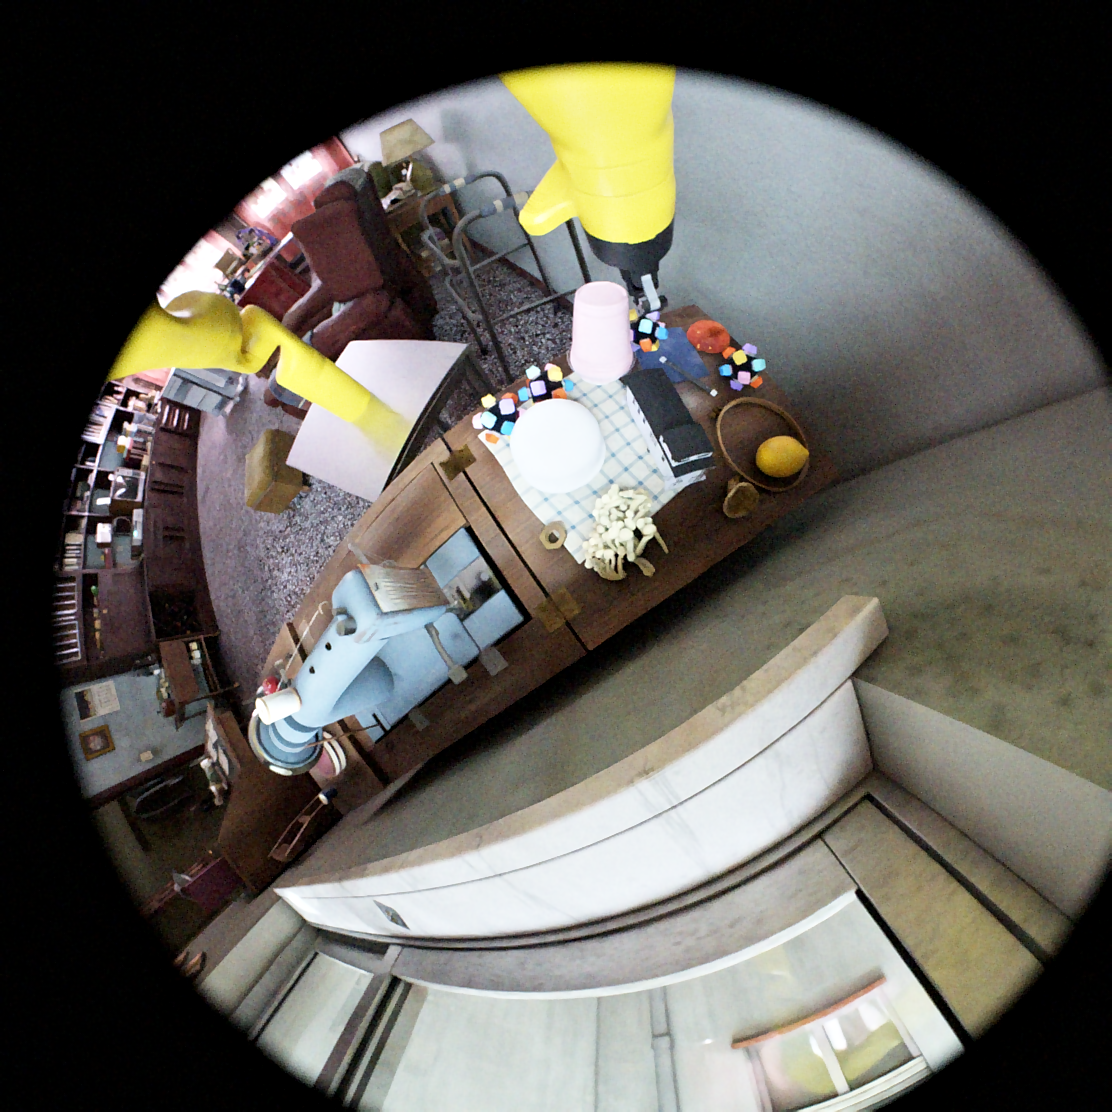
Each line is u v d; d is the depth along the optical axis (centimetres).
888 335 21.0
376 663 38.3
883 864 7.7
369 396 36.7
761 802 12.8
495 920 14.5
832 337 31.0
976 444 15.6
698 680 24.6
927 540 14.5
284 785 63.5
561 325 97.7
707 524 38.3
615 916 14.3
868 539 23.0
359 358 35.0
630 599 39.5
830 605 19.4
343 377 28.2
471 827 22.2
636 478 37.4
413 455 43.1
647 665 37.6
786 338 40.2
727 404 34.8
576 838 12.9
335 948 16.5
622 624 39.9
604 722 29.2
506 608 38.8
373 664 37.6
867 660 12.0
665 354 34.4
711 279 39.2
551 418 28.4
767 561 43.7
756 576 40.6
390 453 39.0
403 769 43.3
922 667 8.6
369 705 35.3
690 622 42.6
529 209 6.7
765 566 41.9
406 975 11.1
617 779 13.6
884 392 30.6
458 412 103.8
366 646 21.1
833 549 28.0
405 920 15.5
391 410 37.7
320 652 19.6
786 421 35.9
